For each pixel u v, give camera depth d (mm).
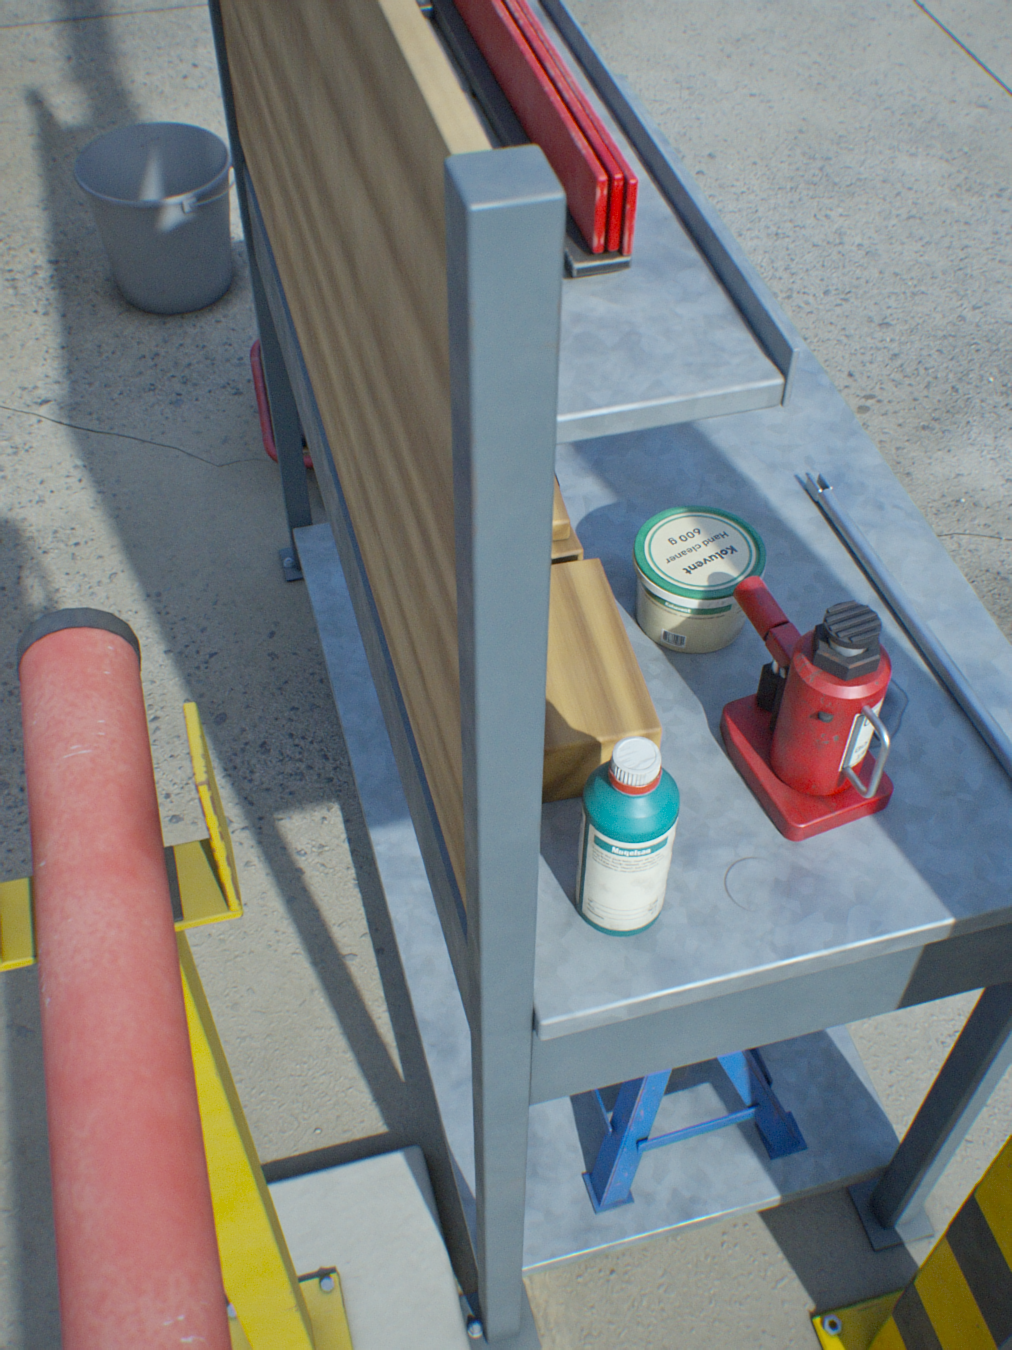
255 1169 1190
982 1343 1302
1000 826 1145
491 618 701
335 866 2060
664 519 1263
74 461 2643
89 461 2643
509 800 823
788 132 3466
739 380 689
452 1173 1764
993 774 1180
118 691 883
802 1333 1644
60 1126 701
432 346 729
